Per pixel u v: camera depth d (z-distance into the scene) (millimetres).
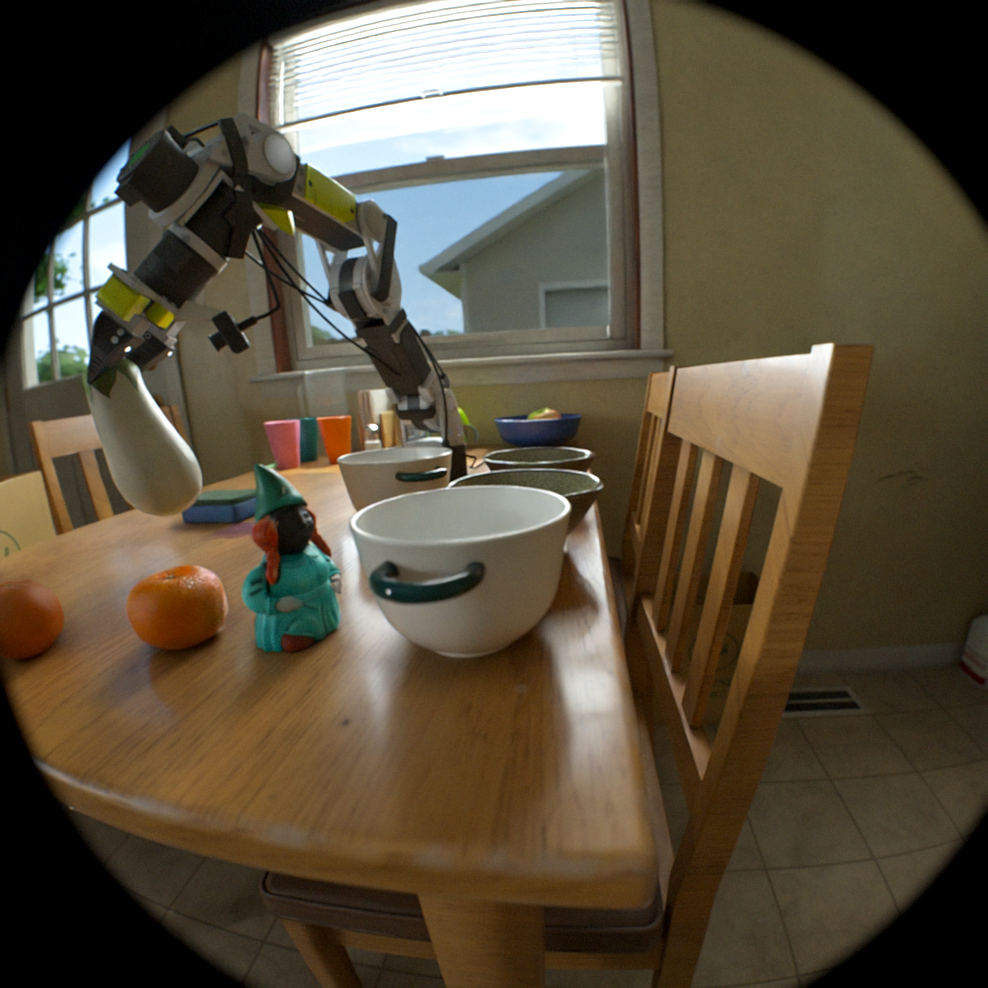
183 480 417
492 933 238
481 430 1333
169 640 277
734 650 1184
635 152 1099
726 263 1150
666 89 1045
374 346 627
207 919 734
